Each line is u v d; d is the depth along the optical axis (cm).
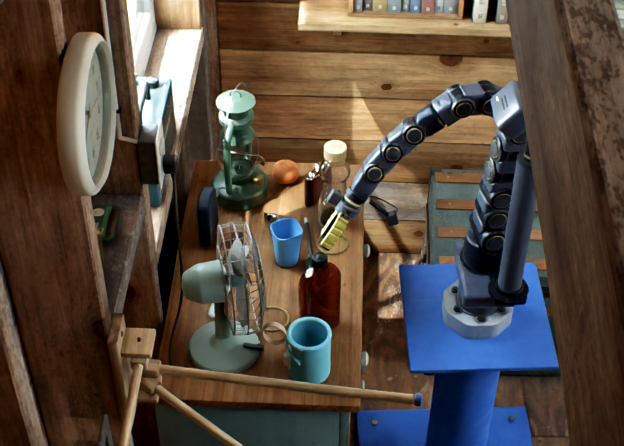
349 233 269.8
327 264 234.4
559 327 77.9
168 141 255.3
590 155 70.2
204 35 304.0
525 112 96.6
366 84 342.1
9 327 133.8
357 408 232.6
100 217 212.8
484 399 284.7
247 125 262.5
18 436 144.0
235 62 339.0
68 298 185.1
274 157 362.6
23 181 168.7
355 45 333.0
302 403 232.9
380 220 378.4
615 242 64.1
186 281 226.3
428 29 303.4
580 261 71.6
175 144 263.9
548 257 83.3
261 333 246.8
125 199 219.9
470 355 264.3
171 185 256.3
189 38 295.8
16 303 186.6
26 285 183.6
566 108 77.9
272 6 325.5
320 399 233.6
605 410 62.8
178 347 243.9
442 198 343.0
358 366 240.0
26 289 184.2
